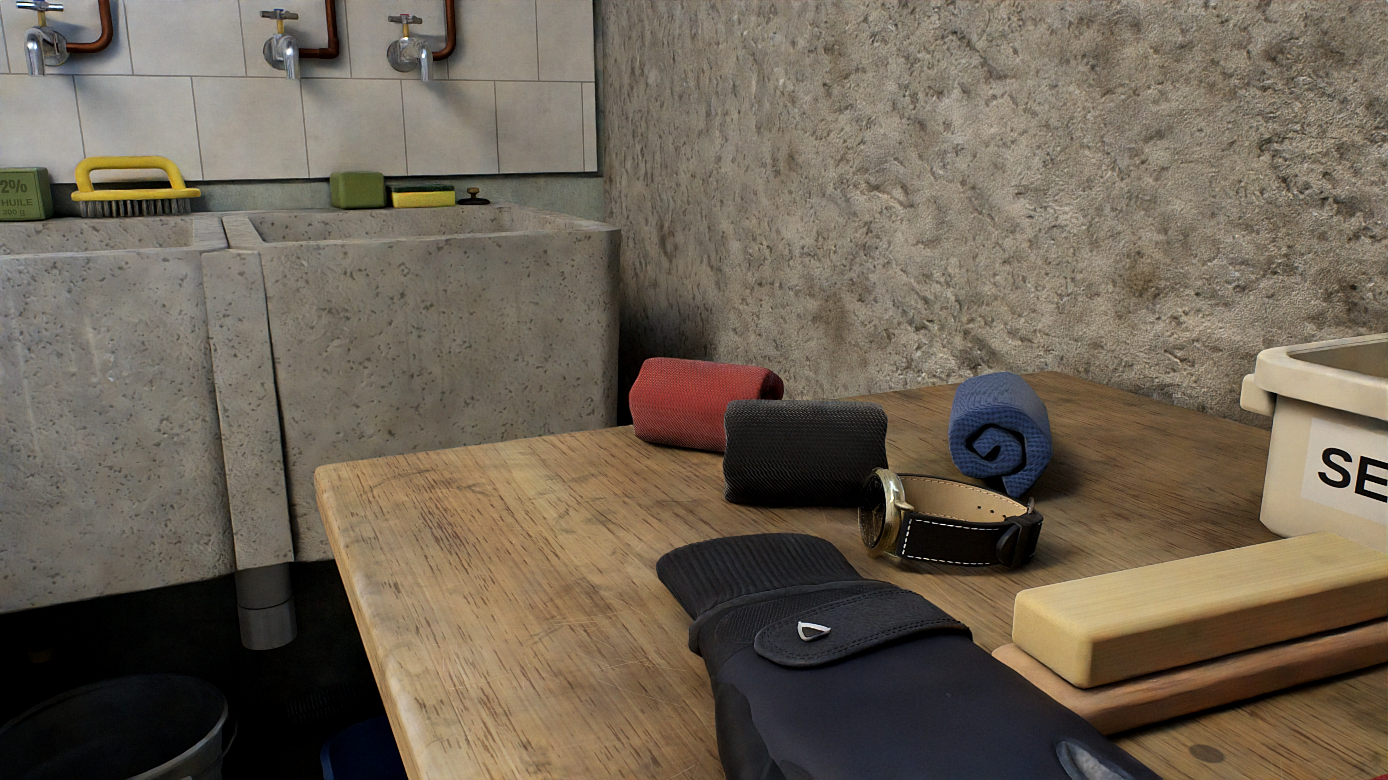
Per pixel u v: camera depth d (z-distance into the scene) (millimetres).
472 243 1192
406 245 1161
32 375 1040
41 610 1605
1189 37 737
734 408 561
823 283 1209
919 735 298
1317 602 376
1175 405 766
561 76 1748
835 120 1151
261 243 1127
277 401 1147
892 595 390
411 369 1199
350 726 1565
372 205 1597
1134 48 780
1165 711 354
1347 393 468
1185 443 675
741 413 557
